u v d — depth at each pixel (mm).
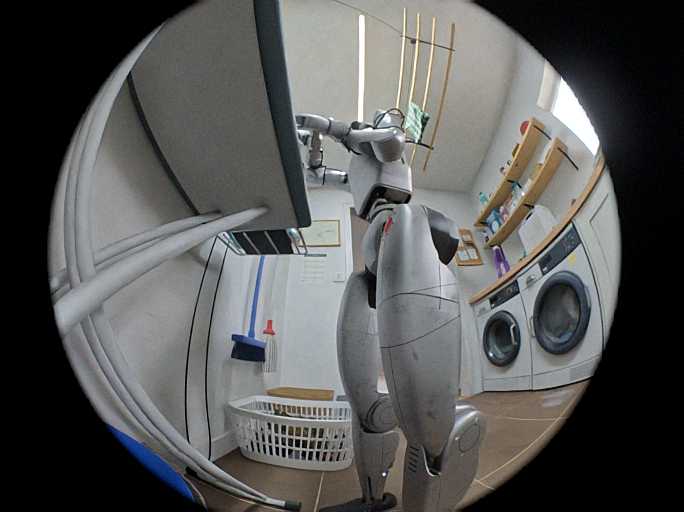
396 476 311
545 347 529
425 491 72
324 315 1552
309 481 312
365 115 1558
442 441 116
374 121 462
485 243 1856
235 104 256
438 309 190
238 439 446
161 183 358
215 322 619
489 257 1758
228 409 551
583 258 356
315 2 534
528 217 915
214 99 236
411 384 156
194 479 135
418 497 70
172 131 265
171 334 382
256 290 892
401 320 189
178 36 82
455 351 173
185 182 395
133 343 237
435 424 129
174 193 418
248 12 97
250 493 137
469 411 139
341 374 370
